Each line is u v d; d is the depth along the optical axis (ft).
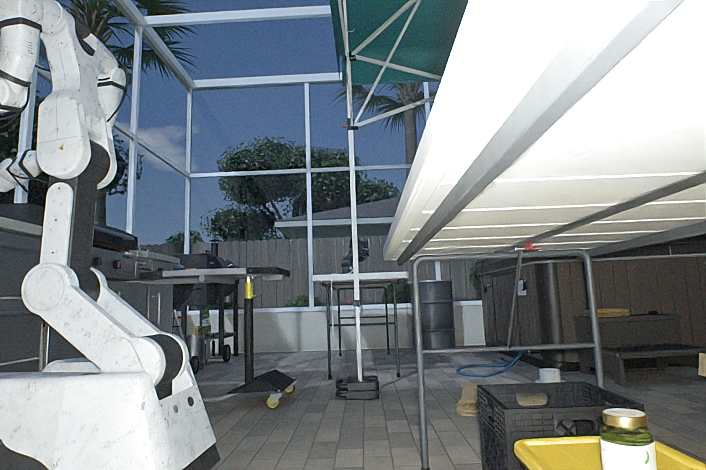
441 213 2.336
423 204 2.382
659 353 8.773
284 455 5.544
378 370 12.075
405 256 4.426
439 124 1.369
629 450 2.429
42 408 3.768
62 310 4.368
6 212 6.755
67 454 3.674
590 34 0.778
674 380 9.010
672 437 5.549
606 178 1.980
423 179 1.895
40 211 6.741
